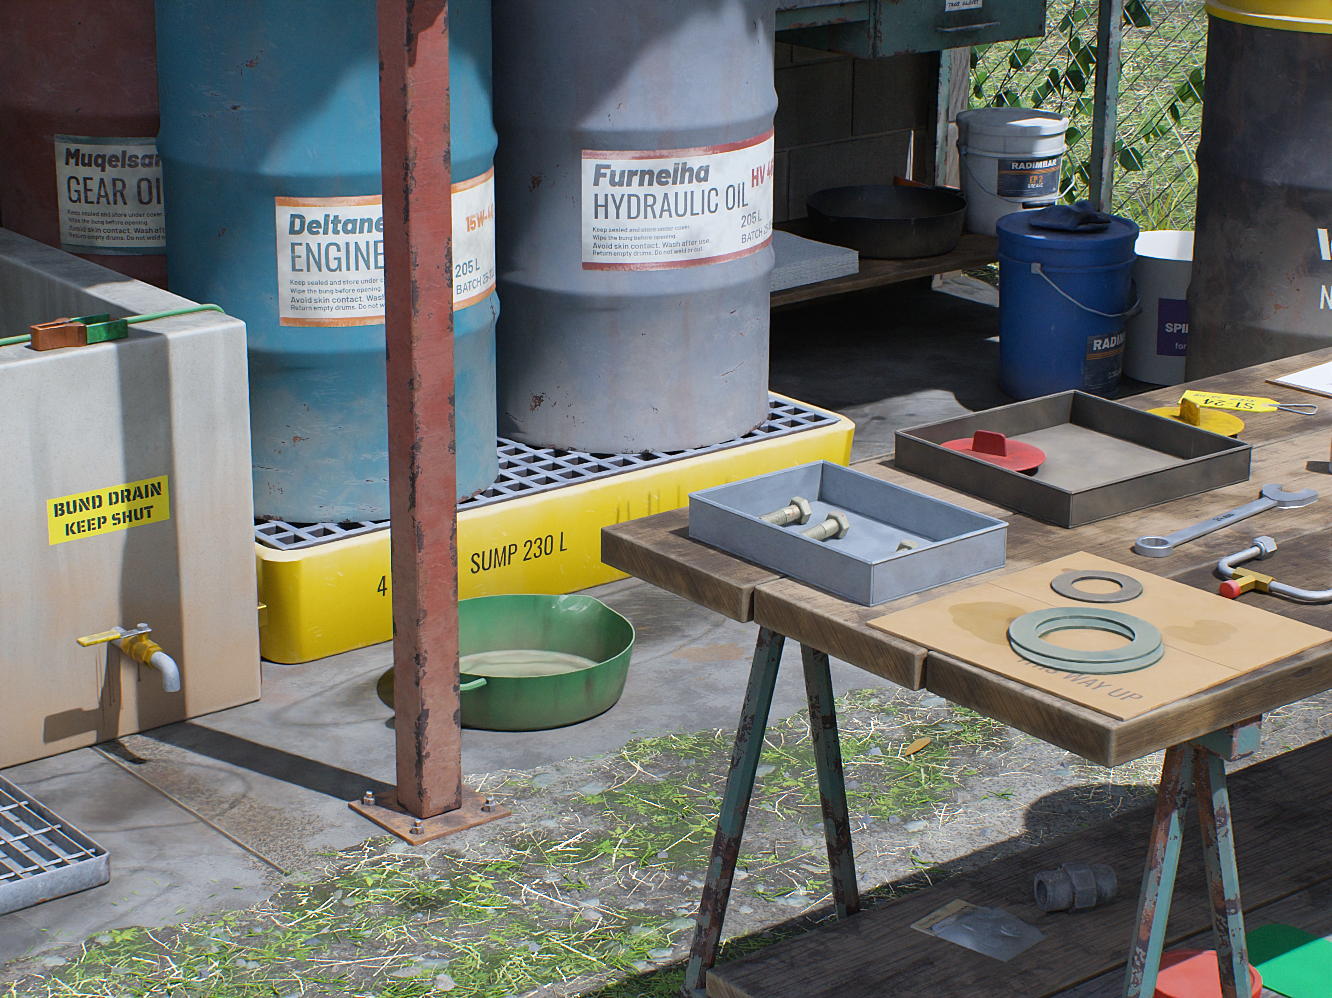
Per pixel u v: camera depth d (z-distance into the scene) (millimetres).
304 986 3586
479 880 3879
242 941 3700
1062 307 6007
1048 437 3119
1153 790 4182
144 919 3750
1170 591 2647
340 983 3594
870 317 6805
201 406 4267
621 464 5049
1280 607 2619
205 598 4358
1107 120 6519
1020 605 2608
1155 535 2813
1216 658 2484
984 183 6530
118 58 4943
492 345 4843
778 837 4018
